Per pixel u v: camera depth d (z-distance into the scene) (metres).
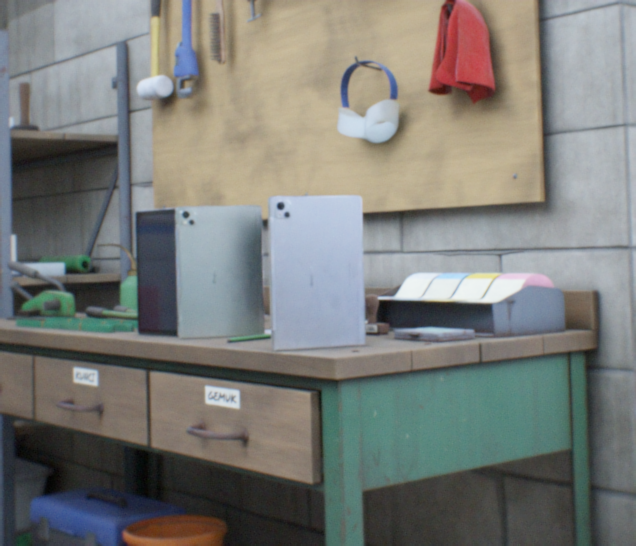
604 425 2.023
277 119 2.728
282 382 1.786
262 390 1.800
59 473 3.700
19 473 3.777
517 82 2.140
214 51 2.835
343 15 2.538
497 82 2.179
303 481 1.717
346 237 1.830
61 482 3.689
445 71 2.164
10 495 3.064
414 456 1.765
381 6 2.440
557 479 2.104
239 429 1.849
